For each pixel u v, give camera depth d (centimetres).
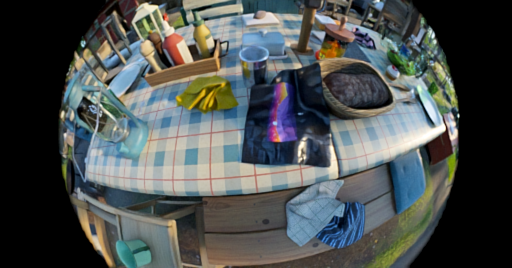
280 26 53.4
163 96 36.1
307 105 31.5
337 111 26.2
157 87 38.2
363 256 62.3
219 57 36.6
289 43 46.0
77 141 105.9
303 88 30.2
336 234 36.9
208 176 25.9
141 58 49.8
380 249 61.2
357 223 41.2
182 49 32.5
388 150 26.9
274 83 31.6
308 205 45.4
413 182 41.8
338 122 30.7
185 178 25.6
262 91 28.9
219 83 31.2
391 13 122.7
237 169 26.5
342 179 51.8
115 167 25.8
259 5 144.8
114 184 24.2
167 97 35.8
